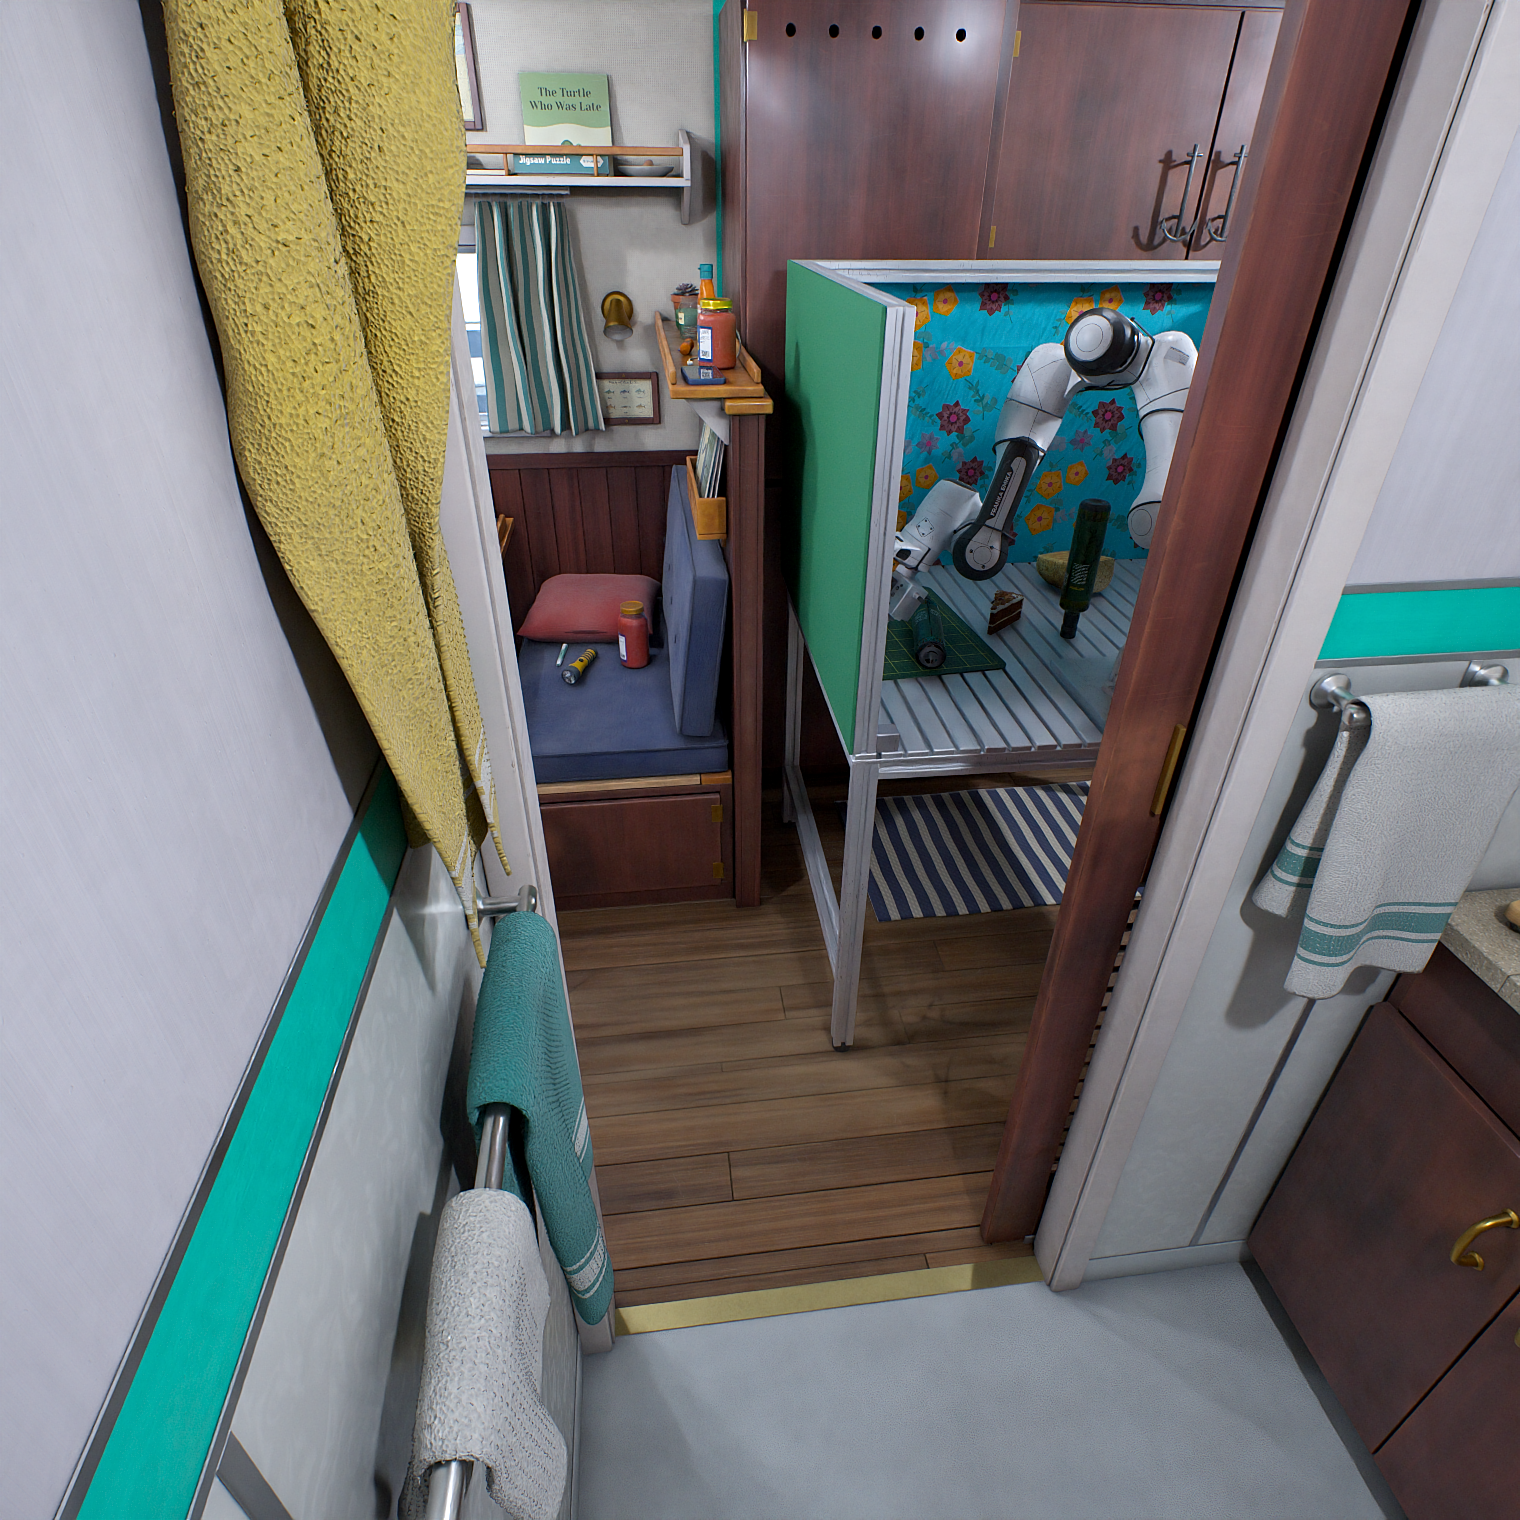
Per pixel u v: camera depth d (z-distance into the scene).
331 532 0.425
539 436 2.613
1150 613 0.946
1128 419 2.158
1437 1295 1.140
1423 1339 1.167
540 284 2.298
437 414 0.447
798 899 2.378
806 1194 1.681
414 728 0.500
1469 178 0.675
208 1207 0.346
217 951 0.365
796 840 2.593
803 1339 1.469
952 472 2.179
